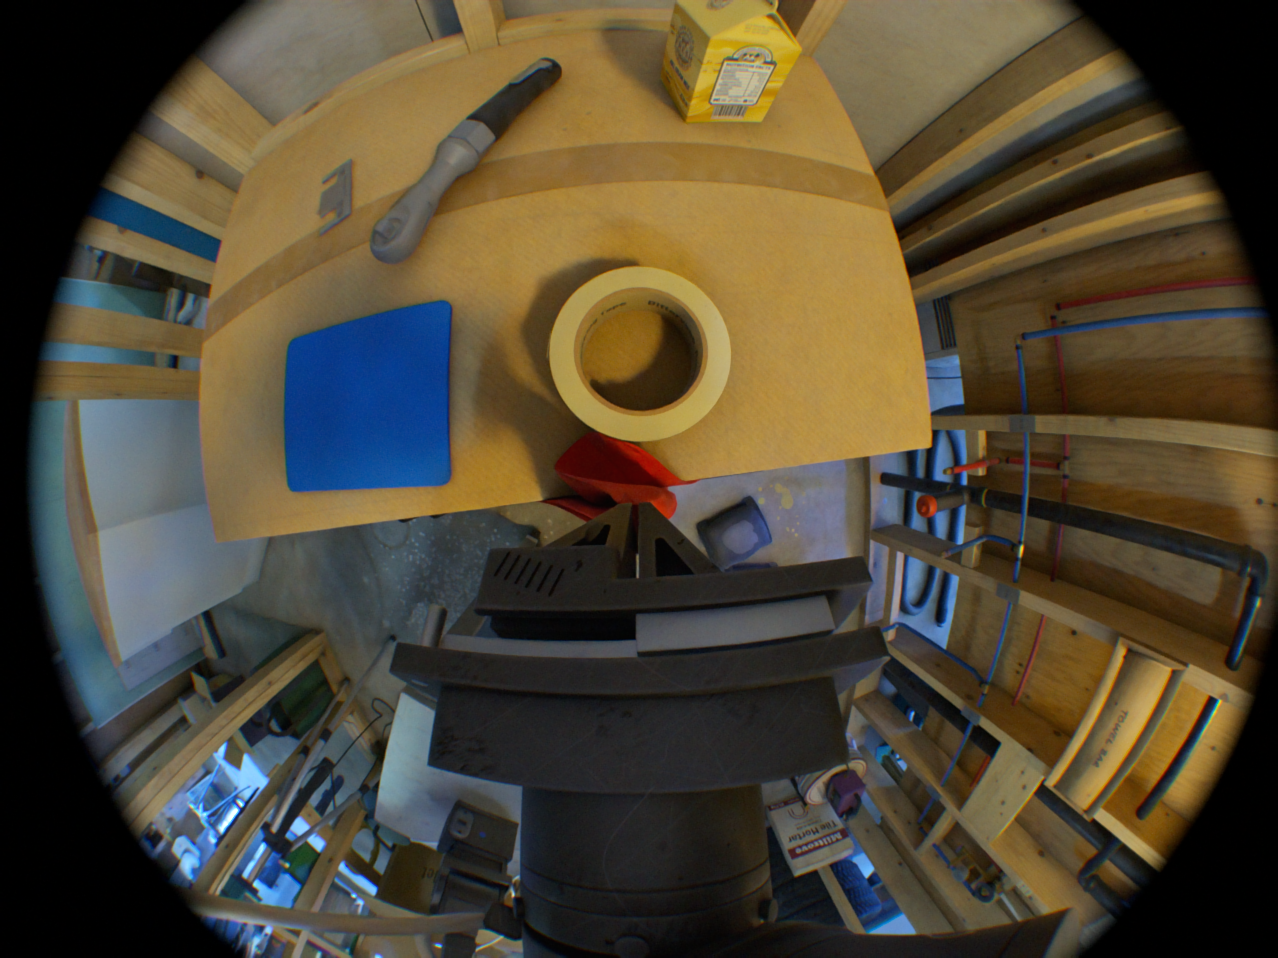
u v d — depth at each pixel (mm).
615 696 57
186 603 469
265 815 302
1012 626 654
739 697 58
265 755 1004
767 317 253
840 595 71
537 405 241
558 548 79
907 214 721
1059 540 501
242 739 722
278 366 201
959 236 602
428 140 192
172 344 312
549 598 70
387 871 672
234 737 692
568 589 72
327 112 155
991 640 728
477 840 282
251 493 208
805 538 1207
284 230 177
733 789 52
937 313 886
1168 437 165
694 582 72
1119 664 227
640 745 52
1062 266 366
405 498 235
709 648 65
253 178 141
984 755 636
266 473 210
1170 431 159
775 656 59
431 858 786
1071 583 469
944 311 856
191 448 521
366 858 1196
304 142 153
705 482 1138
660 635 66
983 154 359
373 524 1015
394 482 228
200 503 495
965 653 831
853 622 1286
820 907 795
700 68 154
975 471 701
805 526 1201
